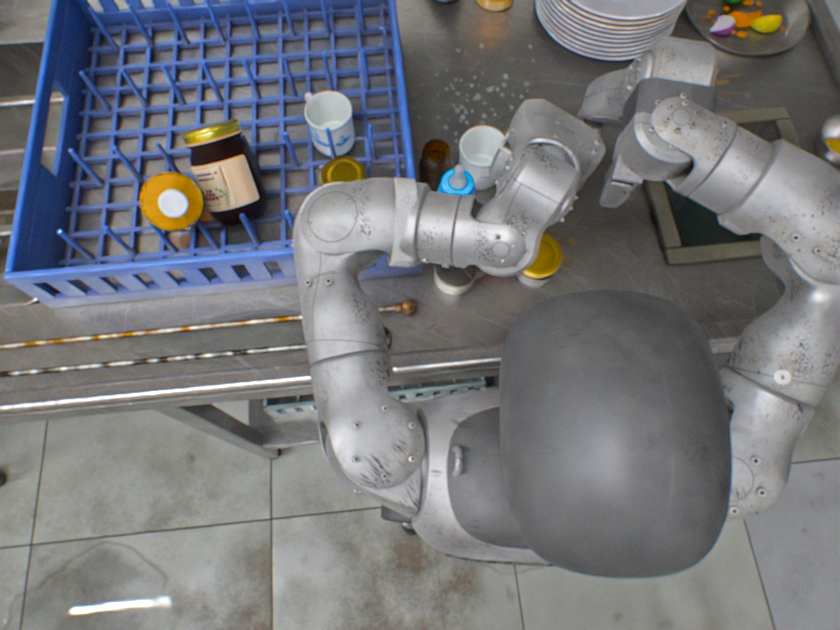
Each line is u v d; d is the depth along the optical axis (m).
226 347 0.753
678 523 0.245
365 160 0.842
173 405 0.751
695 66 0.414
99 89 0.888
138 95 0.849
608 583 1.424
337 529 1.467
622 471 0.244
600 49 0.891
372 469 0.423
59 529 1.465
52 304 0.759
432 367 0.723
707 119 0.406
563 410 0.259
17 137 1.129
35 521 1.472
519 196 0.428
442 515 0.424
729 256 0.788
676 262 0.786
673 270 0.794
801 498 1.496
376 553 1.447
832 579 1.428
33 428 1.556
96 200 0.832
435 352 0.729
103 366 0.732
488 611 1.401
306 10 0.948
